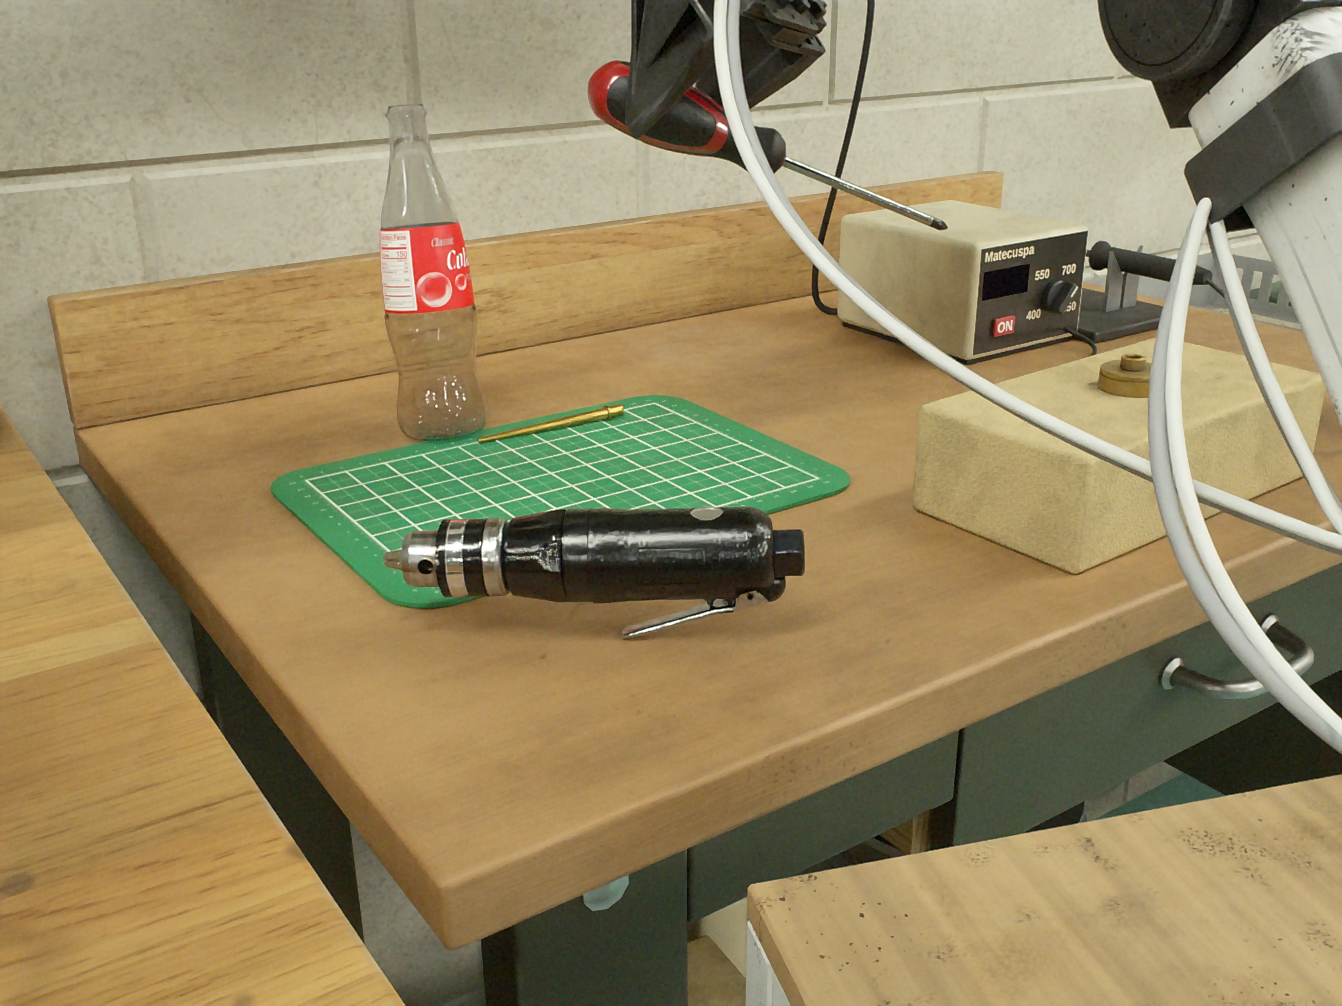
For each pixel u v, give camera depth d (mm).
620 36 1055
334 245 977
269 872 380
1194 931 466
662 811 501
